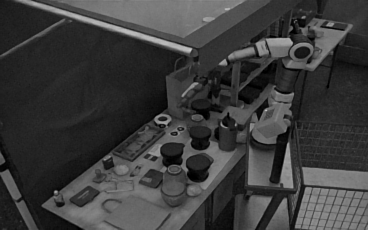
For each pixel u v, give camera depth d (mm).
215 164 2015
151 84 2466
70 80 1859
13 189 1834
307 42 1600
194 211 1763
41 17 1604
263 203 2526
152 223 1691
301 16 3511
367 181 2207
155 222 1694
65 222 2259
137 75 2298
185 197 1832
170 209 1774
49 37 1673
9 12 1495
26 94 1686
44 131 1837
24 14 1541
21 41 1587
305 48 1603
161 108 2676
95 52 1941
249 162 1885
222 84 2467
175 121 2335
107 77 2081
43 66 1714
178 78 2319
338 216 2007
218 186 2087
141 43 2217
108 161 1965
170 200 1722
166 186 1734
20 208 1923
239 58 1651
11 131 1698
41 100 1760
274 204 1823
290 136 2046
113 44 2028
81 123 2025
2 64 1542
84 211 1775
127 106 2320
